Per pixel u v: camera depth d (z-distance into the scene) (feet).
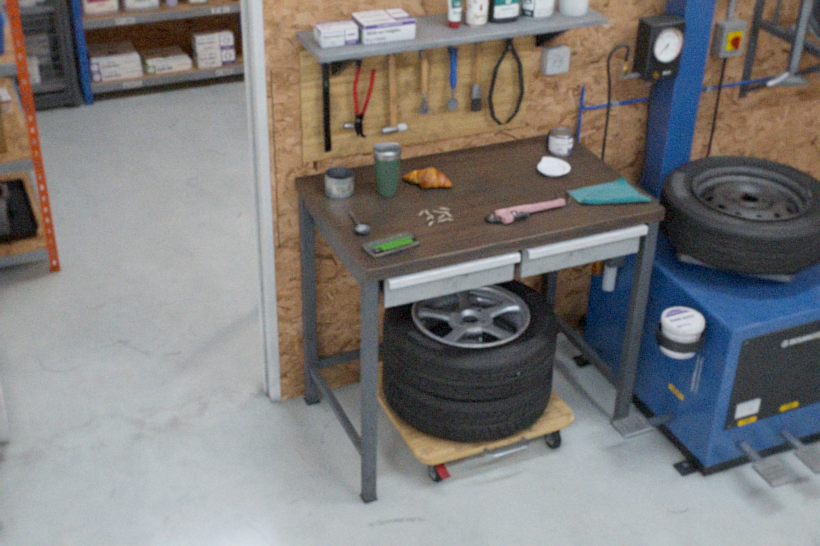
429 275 10.720
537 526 11.794
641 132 13.701
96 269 15.783
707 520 11.942
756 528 11.863
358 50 10.800
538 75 12.663
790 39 13.034
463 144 12.703
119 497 11.977
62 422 12.983
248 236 16.675
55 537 11.463
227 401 13.395
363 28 10.865
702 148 14.248
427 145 12.509
